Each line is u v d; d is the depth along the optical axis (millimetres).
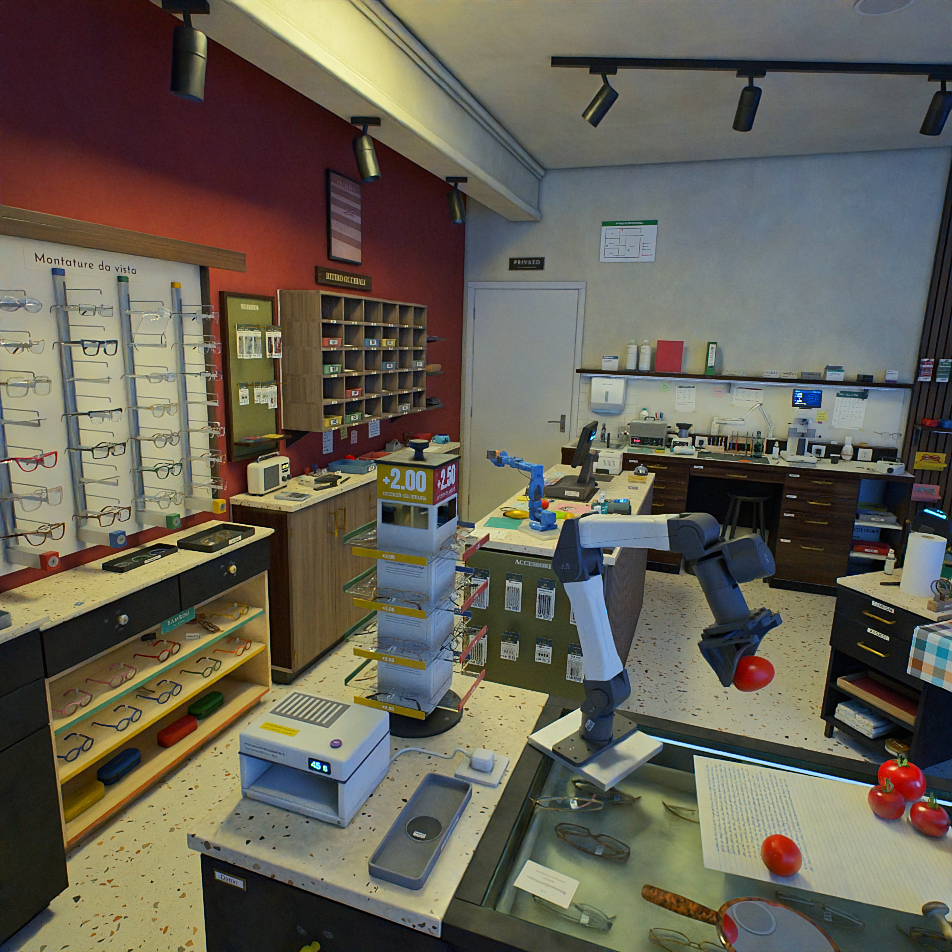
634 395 5244
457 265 5391
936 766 2719
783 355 4836
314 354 3228
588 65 3106
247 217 2986
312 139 3384
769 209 4691
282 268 3259
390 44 2820
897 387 4439
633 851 1210
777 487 4834
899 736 2752
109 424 2386
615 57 3094
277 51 2240
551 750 1280
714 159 4732
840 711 2849
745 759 1329
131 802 2361
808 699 3208
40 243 2079
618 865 1176
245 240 2989
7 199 1989
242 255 2634
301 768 1085
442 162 3592
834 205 4552
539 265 5311
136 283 2435
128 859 2114
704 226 4854
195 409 2778
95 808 2211
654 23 2754
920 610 2445
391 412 4080
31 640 1726
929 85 3304
